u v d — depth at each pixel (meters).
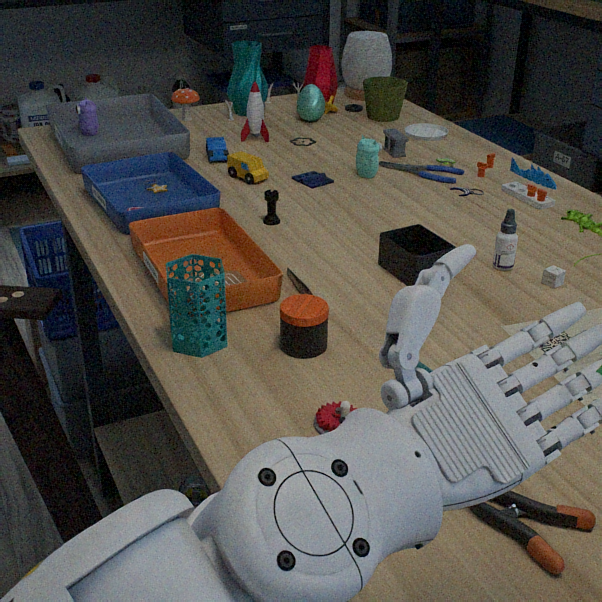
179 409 0.855
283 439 0.386
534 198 1.319
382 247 1.119
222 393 0.880
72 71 3.888
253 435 0.819
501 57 4.193
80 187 1.374
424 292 0.471
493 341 0.971
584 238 1.215
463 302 1.050
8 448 2.184
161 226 1.180
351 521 0.373
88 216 1.273
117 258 1.151
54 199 1.358
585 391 0.519
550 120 3.965
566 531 0.710
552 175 1.434
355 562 0.364
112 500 2.018
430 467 0.415
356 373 0.913
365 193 1.359
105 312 2.062
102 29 3.861
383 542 0.381
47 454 1.551
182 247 1.175
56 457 1.552
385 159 1.498
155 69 4.051
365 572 0.366
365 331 0.989
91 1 3.233
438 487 0.416
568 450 0.802
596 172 3.159
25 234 2.120
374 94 1.658
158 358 0.936
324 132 1.627
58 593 0.324
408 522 0.399
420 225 1.142
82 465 2.127
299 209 1.301
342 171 1.445
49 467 1.566
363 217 1.276
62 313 1.948
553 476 0.770
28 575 0.337
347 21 4.280
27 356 1.489
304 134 1.616
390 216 1.280
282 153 1.522
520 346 0.522
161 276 1.026
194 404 0.863
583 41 3.673
